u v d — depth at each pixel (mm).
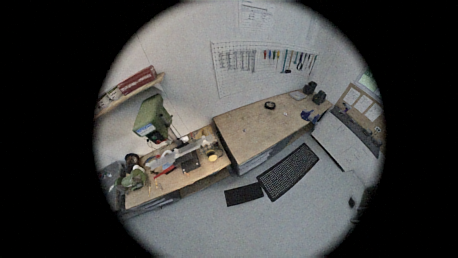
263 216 1250
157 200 888
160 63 532
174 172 917
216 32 559
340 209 1113
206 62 724
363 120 1092
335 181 1443
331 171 1577
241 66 894
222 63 750
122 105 536
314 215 1156
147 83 459
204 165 975
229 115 1271
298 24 699
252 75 1043
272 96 1562
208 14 425
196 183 1410
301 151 1894
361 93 974
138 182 758
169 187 817
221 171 1538
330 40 985
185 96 863
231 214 1283
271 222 1185
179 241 967
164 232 1013
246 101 1363
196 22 440
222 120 1218
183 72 688
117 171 759
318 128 1798
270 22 619
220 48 665
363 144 996
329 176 1522
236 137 1060
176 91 775
